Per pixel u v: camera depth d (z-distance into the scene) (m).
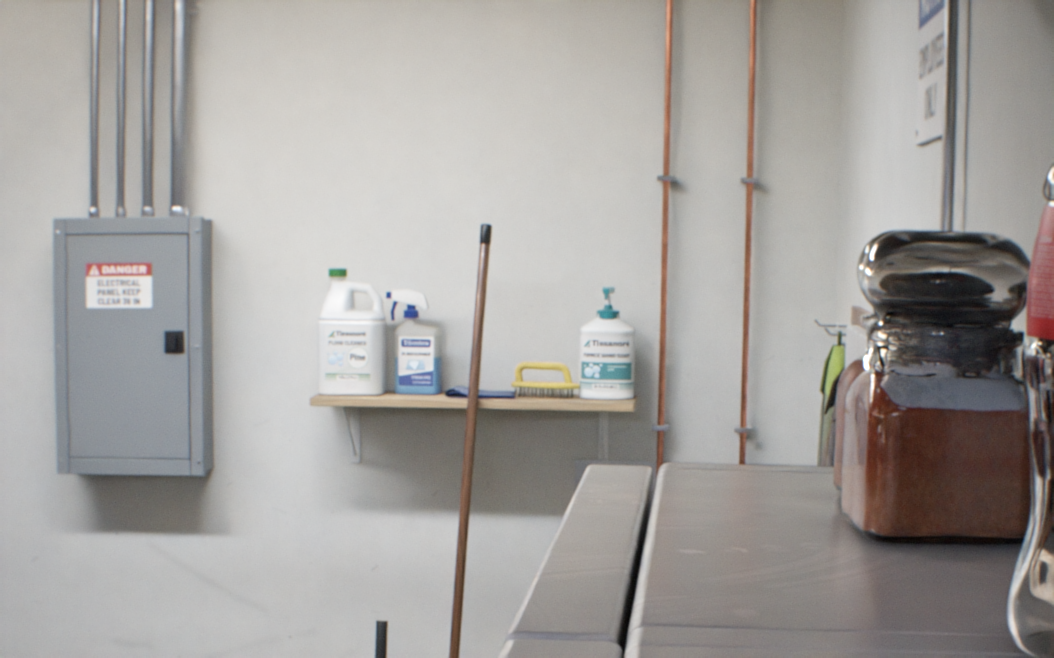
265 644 4.790
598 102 4.474
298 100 4.509
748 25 4.417
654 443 4.634
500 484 4.675
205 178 4.559
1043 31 1.750
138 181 4.569
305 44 4.481
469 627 4.752
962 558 0.591
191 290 4.489
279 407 4.665
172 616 4.788
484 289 4.375
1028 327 0.442
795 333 4.561
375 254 4.576
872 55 3.607
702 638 0.469
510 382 4.622
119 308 4.507
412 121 4.506
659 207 4.518
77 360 4.538
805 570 0.564
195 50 4.496
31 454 4.723
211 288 4.601
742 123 4.466
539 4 4.433
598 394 4.467
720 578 0.549
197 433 4.559
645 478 0.777
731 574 0.556
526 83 4.474
